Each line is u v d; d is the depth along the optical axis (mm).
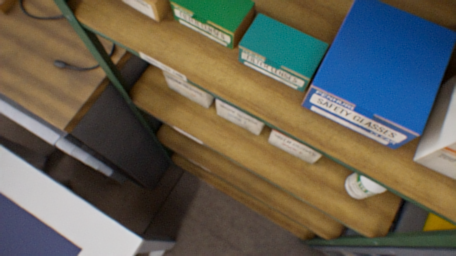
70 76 841
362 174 512
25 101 818
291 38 512
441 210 474
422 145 490
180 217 1695
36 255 927
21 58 859
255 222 1685
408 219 836
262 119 538
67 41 877
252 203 1600
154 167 1561
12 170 1012
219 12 529
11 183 999
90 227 955
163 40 571
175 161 1671
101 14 589
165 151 1444
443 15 587
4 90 828
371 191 750
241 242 1653
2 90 828
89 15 589
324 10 591
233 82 543
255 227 1677
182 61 556
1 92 829
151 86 965
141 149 1303
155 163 1545
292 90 538
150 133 1240
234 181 1253
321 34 574
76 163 1792
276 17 586
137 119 1134
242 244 1650
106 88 871
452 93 472
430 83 457
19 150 1560
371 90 454
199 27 560
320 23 582
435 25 490
